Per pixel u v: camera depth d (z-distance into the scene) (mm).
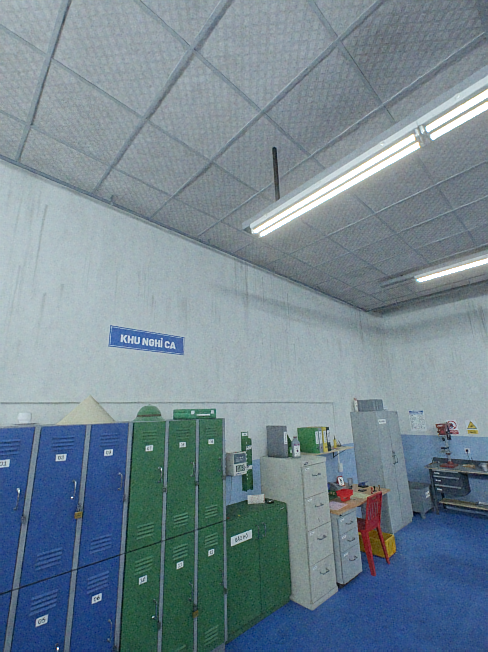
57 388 2458
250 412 3814
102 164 2636
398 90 2088
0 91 2028
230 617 2618
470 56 1903
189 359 3367
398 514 4894
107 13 1647
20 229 2517
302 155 2599
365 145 1839
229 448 3481
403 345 6890
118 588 2059
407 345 6829
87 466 2088
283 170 2756
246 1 1617
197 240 3672
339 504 3730
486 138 2486
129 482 2267
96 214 2990
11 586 1711
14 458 1835
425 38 1798
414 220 3555
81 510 1990
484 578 3451
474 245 4150
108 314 2863
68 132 2335
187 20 1687
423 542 4409
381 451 4951
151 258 3309
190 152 2539
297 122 2302
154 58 1864
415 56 1889
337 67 1938
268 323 4411
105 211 3061
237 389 3748
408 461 6447
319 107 2191
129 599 2089
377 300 6153
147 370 3009
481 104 1509
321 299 5567
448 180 2937
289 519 3319
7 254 2419
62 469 1986
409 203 3257
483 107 1483
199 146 2490
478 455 5641
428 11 1676
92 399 2382
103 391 2690
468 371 5952
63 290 2642
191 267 3660
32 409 2318
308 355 4919
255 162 2659
